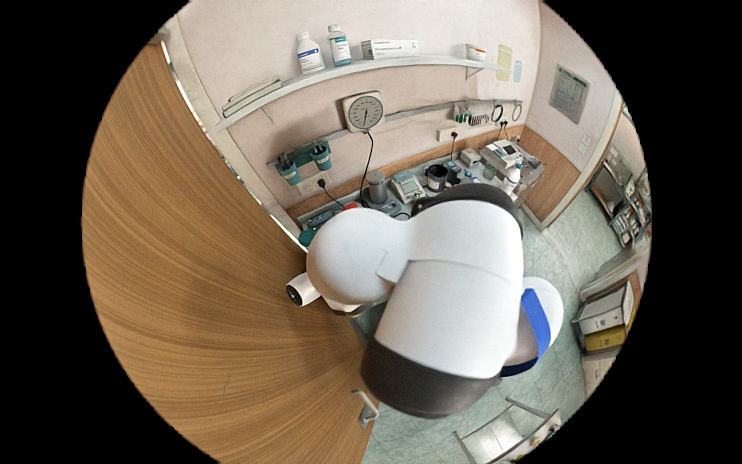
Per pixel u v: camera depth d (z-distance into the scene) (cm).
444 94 71.8
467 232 11.0
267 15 20.0
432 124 86.1
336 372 48.0
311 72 38.3
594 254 101.1
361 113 59.1
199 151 35.8
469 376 5.9
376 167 96.1
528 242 148.6
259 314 35.1
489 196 12.2
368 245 13.7
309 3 21.7
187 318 14.4
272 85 30.9
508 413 50.7
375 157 90.3
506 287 8.0
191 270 20.8
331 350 59.0
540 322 7.8
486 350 6.5
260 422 10.6
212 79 28.9
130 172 8.7
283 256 76.4
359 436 22.9
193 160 31.8
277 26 25.6
